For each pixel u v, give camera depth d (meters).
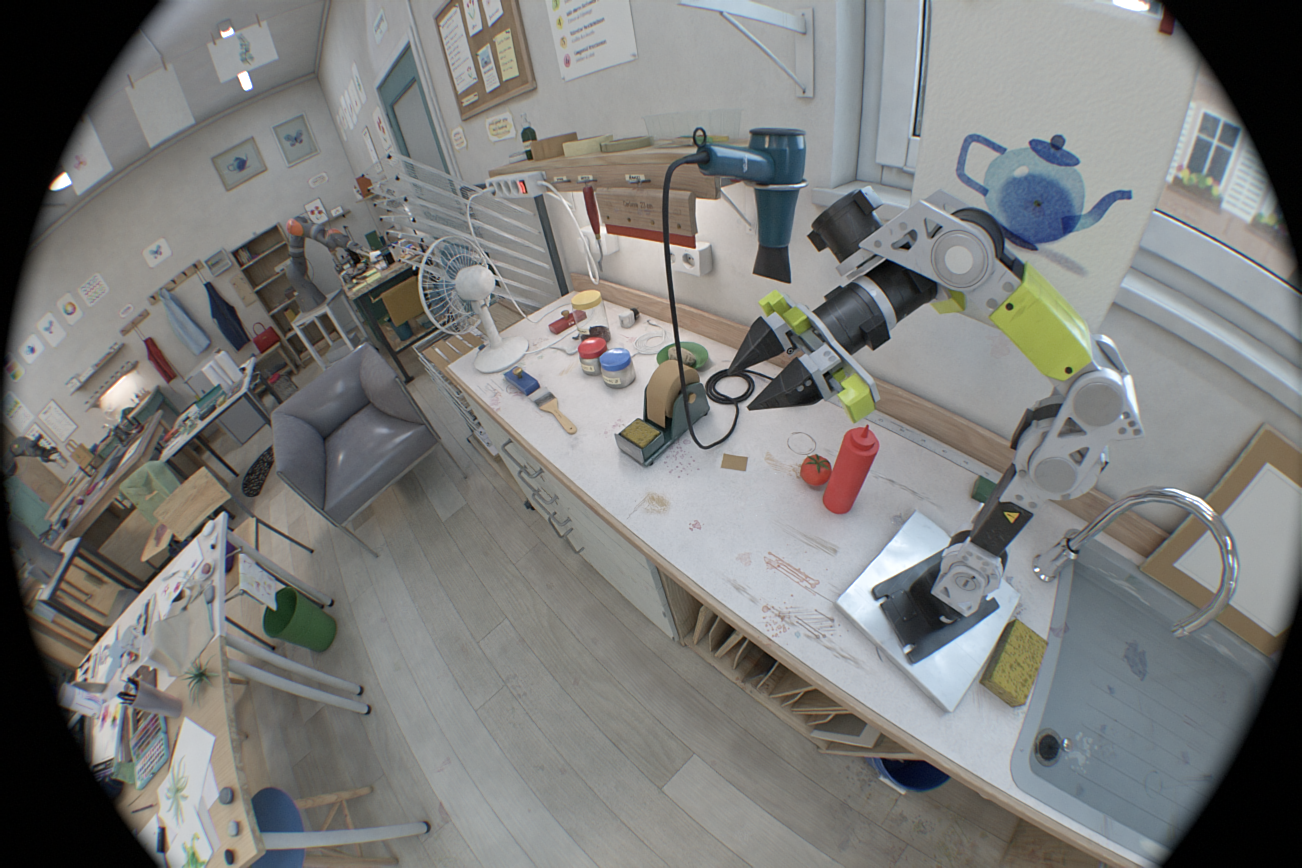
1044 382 0.478
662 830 0.842
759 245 0.553
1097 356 0.179
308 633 1.194
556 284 1.475
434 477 1.991
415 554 1.645
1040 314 0.188
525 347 1.079
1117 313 0.331
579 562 1.553
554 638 1.332
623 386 0.905
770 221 0.505
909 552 0.521
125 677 0.470
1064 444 0.208
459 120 1.192
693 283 0.968
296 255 2.202
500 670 1.251
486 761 1.012
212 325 2.593
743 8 0.315
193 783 0.340
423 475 2.012
